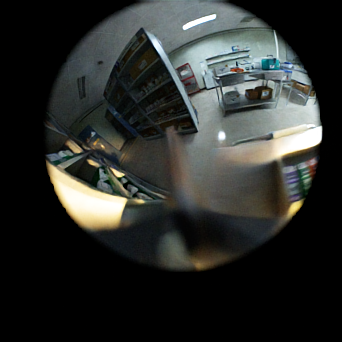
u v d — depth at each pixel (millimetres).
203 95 3053
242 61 1960
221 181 144
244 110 1311
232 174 142
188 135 1625
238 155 165
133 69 763
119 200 168
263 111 999
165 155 73
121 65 686
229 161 168
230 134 1130
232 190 116
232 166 155
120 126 2923
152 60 669
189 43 1988
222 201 109
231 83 918
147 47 575
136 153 2155
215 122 1512
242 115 1254
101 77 1131
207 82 3032
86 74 555
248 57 1658
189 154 1261
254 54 1381
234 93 1212
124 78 972
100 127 2321
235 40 1283
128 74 1021
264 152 124
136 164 1738
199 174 932
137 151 2215
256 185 92
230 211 85
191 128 1527
